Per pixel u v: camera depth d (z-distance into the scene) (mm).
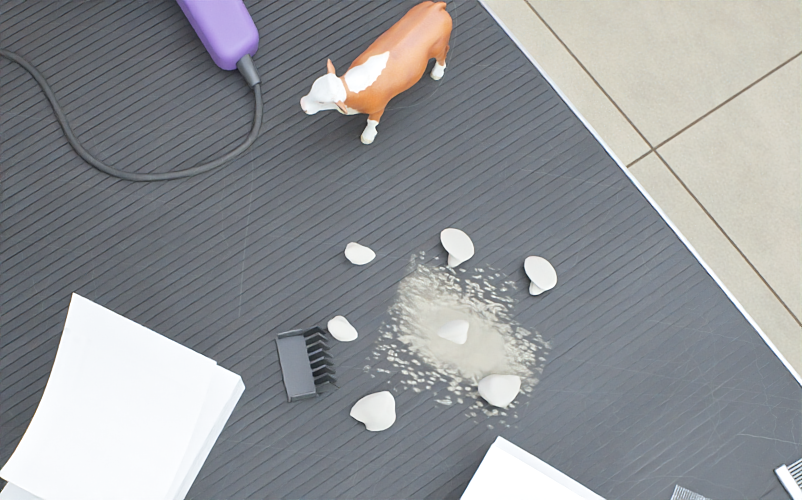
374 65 897
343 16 992
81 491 826
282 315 920
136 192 943
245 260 931
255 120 954
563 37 1911
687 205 1837
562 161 962
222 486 880
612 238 945
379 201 947
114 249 930
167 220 937
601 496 888
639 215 953
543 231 946
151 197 941
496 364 914
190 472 865
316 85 890
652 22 1925
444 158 961
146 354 806
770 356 923
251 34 949
